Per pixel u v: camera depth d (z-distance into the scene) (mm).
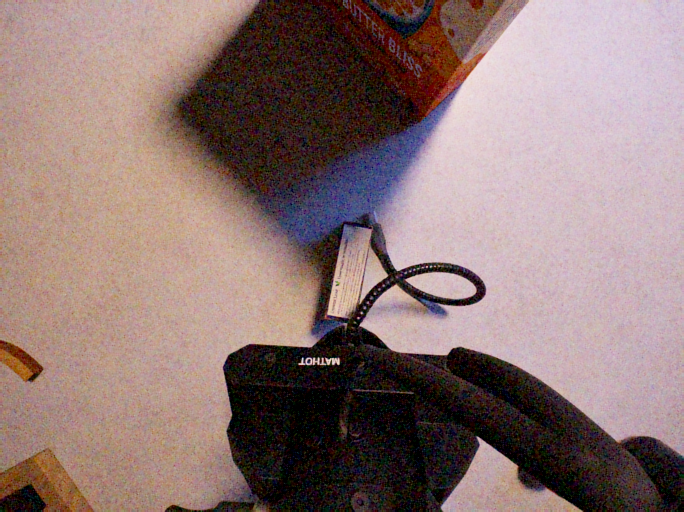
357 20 242
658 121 286
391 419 121
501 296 312
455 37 169
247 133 302
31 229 323
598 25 278
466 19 153
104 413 346
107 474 356
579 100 286
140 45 296
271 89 296
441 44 183
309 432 117
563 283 308
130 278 325
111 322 332
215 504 355
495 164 296
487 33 164
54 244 324
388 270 307
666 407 319
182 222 316
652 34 277
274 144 302
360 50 279
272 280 319
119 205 316
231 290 322
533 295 311
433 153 298
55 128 309
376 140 298
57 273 328
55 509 344
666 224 297
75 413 347
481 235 305
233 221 313
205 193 311
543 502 338
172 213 315
